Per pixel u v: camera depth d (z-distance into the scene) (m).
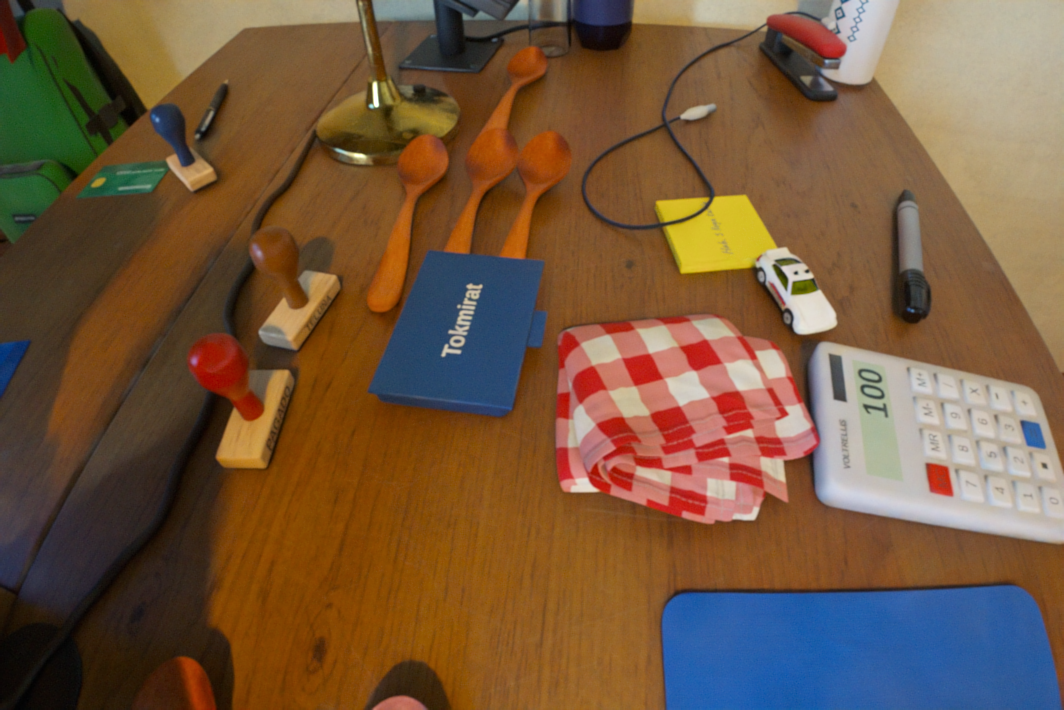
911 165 0.485
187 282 0.400
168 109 0.436
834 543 0.267
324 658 0.238
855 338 0.352
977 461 0.275
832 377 0.308
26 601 0.248
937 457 0.275
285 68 0.645
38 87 0.679
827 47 0.527
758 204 0.446
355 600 0.255
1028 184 0.825
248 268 0.401
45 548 0.267
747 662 0.230
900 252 0.392
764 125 0.529
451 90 0.586
